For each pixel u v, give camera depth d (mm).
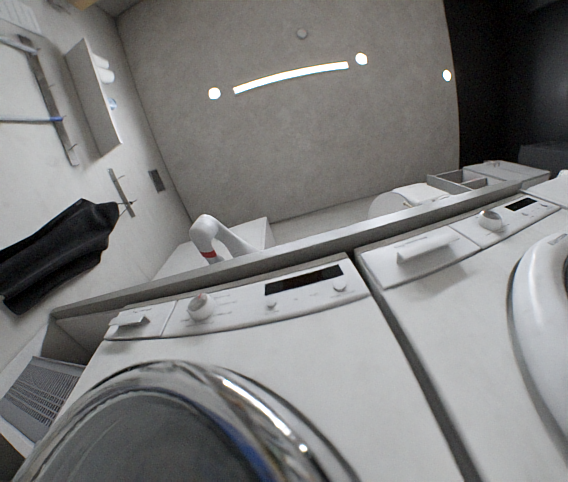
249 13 1052
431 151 1809
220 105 1520
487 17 833
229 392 144
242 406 130
